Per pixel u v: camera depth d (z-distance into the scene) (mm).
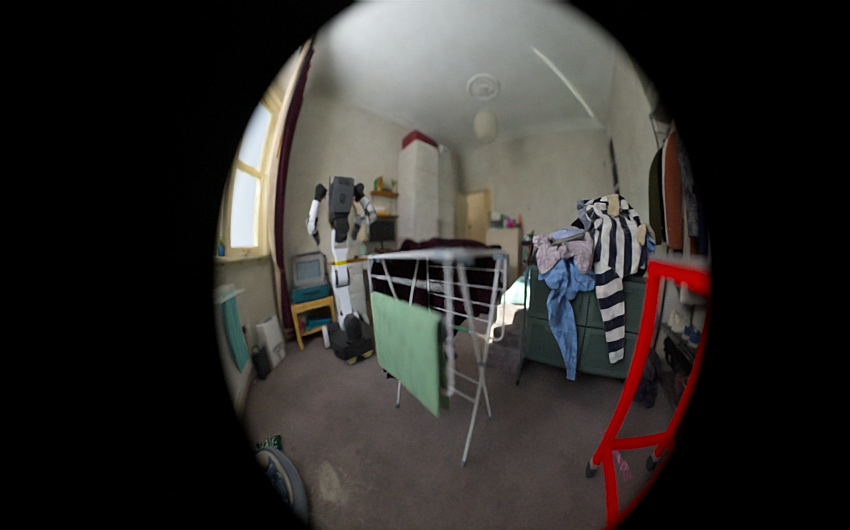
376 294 688
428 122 2744
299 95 661
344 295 1399
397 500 394
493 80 1725
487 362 1312
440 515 364
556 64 1180
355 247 2217
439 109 2405
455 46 1184
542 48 1019
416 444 670
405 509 366
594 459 374
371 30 707
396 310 566
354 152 1939
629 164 1208
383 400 923
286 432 431
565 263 858
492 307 647
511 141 3170
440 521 341
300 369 965
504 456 604
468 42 1126
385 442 648
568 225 2772
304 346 1303
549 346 971
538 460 546
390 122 2336
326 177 1663
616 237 631
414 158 2324
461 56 1342
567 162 2549
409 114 2422
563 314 866
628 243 586
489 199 5959
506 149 3279
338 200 1162
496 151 3432
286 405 589
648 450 283
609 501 168
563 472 450
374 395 949
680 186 313
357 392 940
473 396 1007
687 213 284
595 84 1180
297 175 1291
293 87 490
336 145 1669
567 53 941
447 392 478
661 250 751
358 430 670
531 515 326
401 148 2648
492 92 1973
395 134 2480
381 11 526
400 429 742
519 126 2801
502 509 376
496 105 2291
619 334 643
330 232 1856
